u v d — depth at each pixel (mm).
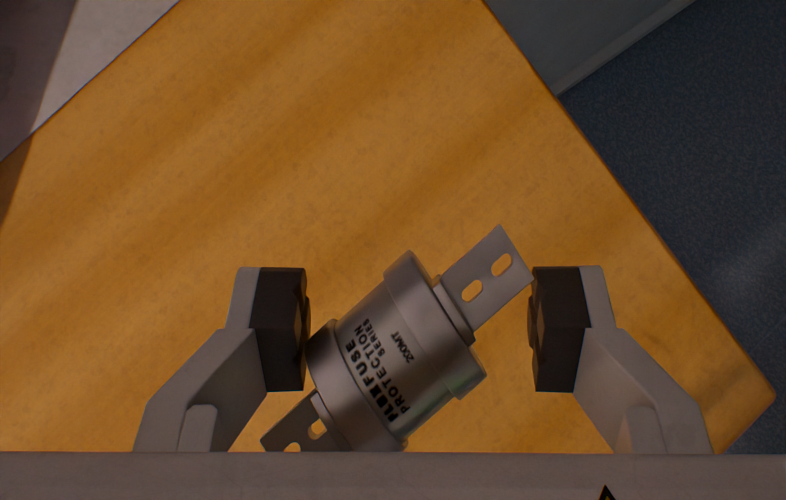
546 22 1009
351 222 307
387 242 306
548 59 1170
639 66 1349
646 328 297
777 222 1300
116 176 313
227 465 115
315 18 321
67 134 317
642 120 1334
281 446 157
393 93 315
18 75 320
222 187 311
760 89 1335
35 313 306
